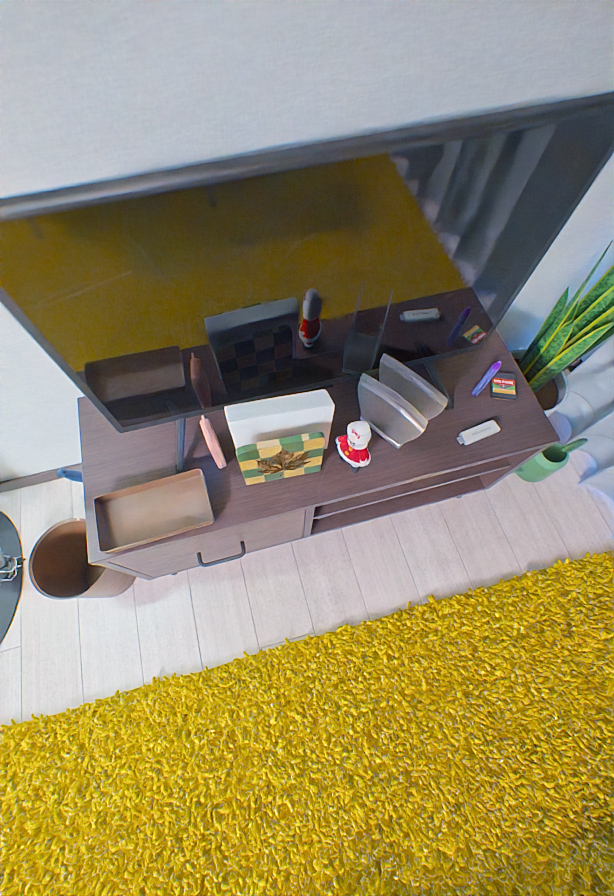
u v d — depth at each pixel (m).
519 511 1.168
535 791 0.905
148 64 0.438
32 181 0.508
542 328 0.975
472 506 1.175
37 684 1.005
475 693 0.974
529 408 0.822
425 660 0.996
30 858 0.860
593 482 1.156
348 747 0.932
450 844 0.861
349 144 0.392
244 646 1.035
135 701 0.974
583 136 0.444
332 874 0.845
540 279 0.962
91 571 1.107
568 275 0.977
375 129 0.559
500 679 0.980
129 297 0.478
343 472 0.770
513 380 0.838
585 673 1.002
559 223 0.553
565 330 0.873
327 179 0.412
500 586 1.065
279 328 0.596
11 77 0.420
